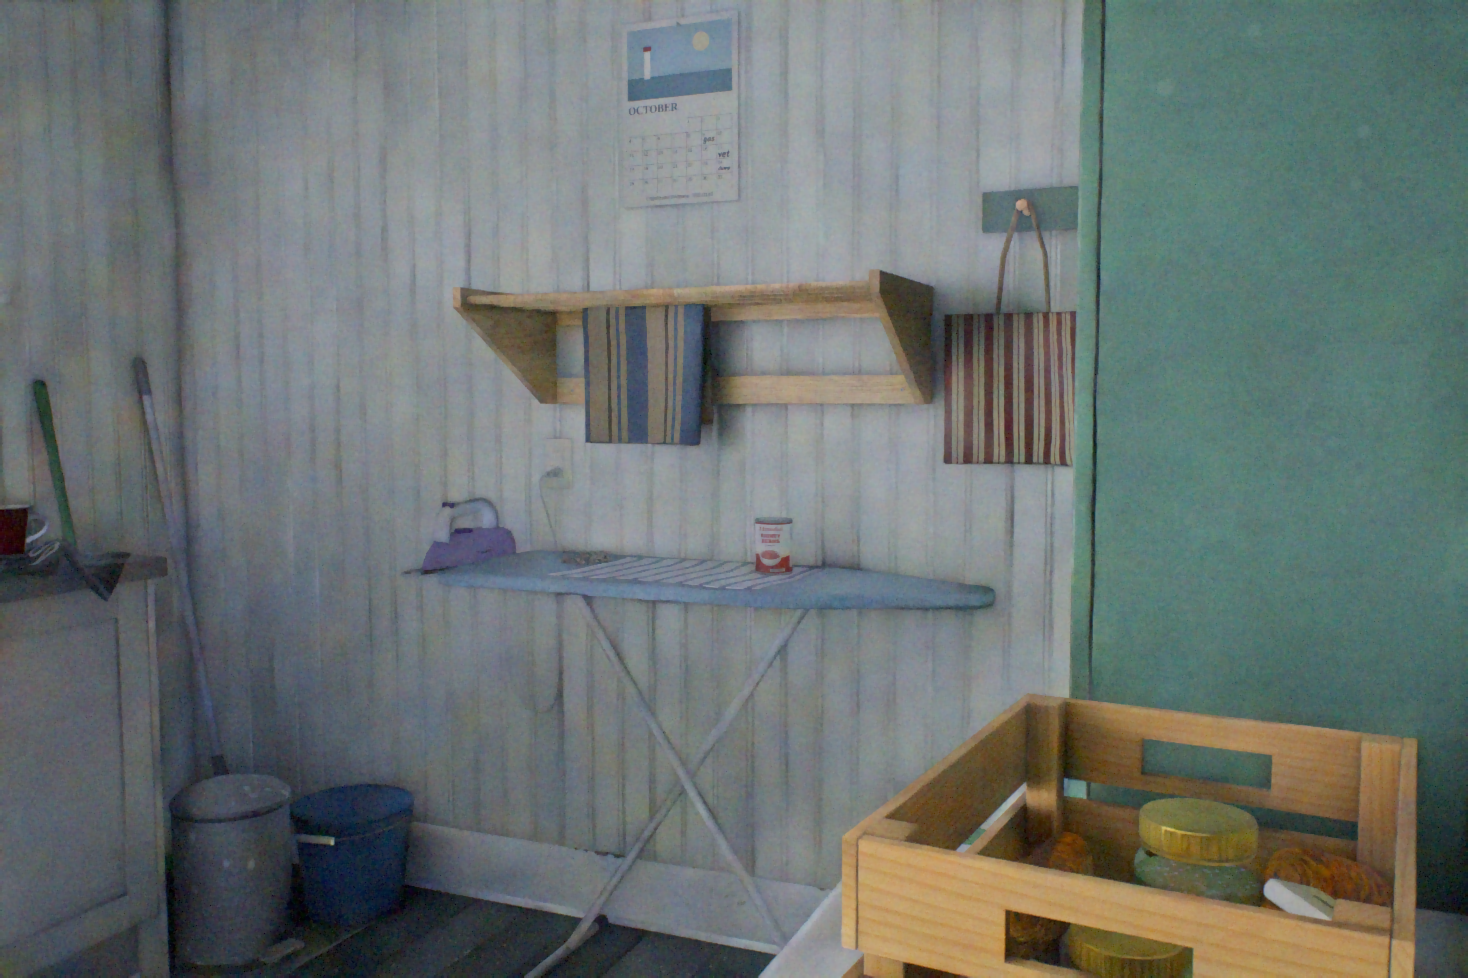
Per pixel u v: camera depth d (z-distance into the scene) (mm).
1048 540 2467
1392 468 987
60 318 3005
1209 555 1046
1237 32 1009
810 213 2613
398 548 3099
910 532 2577
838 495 2633
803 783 2713
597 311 2699
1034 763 945
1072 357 2328
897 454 2576
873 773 2647
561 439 2886
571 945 2731
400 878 2974
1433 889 997
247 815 2641
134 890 2547
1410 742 837
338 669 3202
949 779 791
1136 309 1055
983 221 2453
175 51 3269
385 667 3142
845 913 666
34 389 2937
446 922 2917
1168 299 1044
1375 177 977
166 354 3299
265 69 3156
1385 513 991
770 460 2689
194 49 3243
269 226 3187
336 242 3107
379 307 3069
